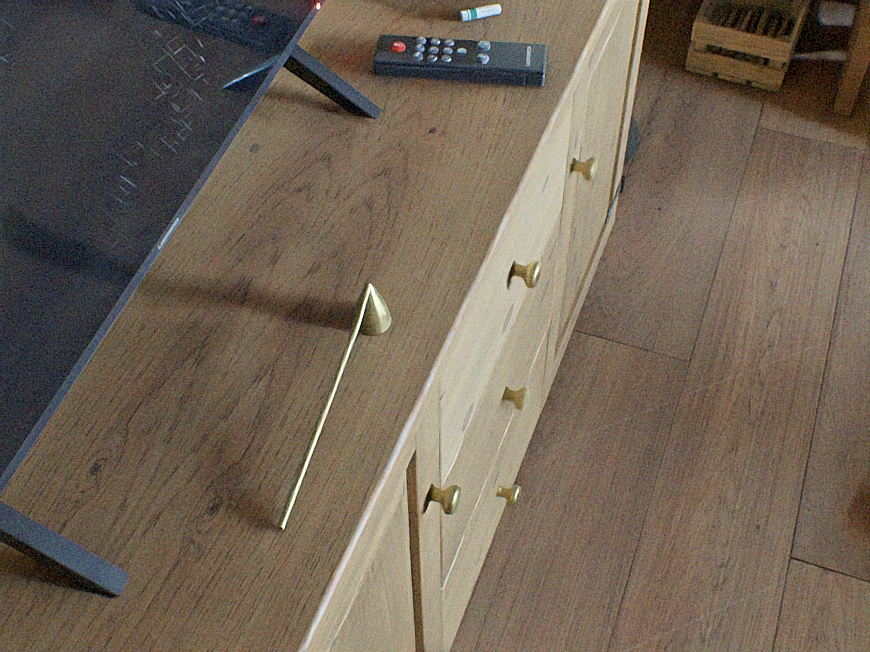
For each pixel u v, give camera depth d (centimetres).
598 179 159.5
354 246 95.5
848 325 188.4
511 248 109.3
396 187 100.3
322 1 108.7
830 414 176.5
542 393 162.2
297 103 108.2
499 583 157.9
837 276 195.9
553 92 109.0
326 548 76.6
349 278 93.1
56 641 72.4
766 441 173.3
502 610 155.2
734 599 156.0
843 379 181.0
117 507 78.9
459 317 90.3
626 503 166.3
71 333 76.8
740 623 153.7
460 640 152.4
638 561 160.0
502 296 111.5
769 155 216.8
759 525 163.6
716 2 243.9
